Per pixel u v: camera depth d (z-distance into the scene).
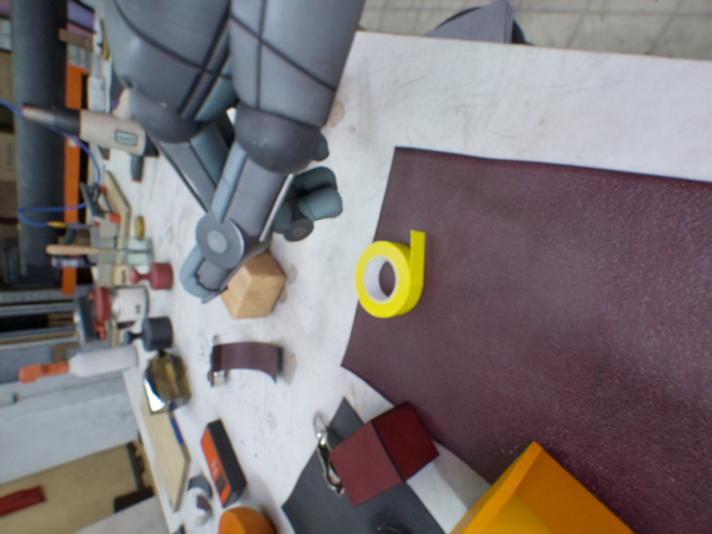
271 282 0.420
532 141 0.225
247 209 0.109
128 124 0.760
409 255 0.283
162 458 0.820
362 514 0.349
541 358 0.223
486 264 0.248
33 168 1.374
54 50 1.252
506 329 0.239
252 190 0.106
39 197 1.427
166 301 0.812
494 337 0.245
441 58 0.271
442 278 0.275
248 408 0.525
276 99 0.087
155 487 4.097
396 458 0.253
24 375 0.851
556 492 0.192
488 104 0.245
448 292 0.271
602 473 0.201
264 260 0.439
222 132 0.155
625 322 0.192
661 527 0.183
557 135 0.214
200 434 0.675
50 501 3.978
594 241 0.201
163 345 0.771
